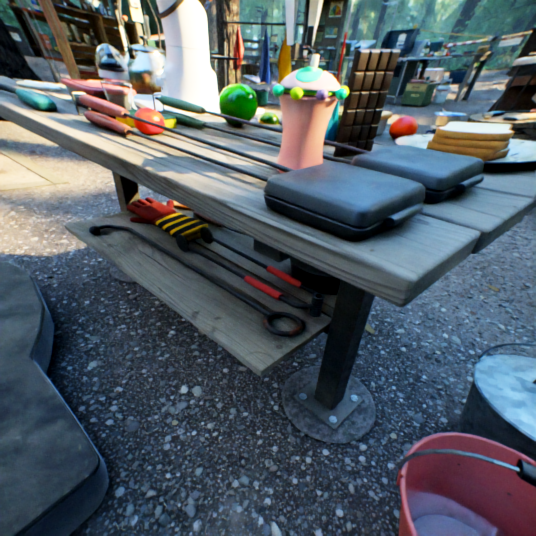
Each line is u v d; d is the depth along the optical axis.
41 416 0.819
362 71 0.597
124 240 1.163
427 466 0.707
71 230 1.208
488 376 0.821
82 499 0.728
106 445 0.892
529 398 0.771
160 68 1.226
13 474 0.732
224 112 0.830
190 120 0.824
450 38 19.322
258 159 0.490
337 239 0.368
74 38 5.337
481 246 0.420
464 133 0.643
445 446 0.690
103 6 10.672
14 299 1.161
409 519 0.565
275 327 0.828
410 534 0.583
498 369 0.839
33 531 0.685
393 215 0.364
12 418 0.818
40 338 1.036
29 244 1.713
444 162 0.497
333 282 0.912
